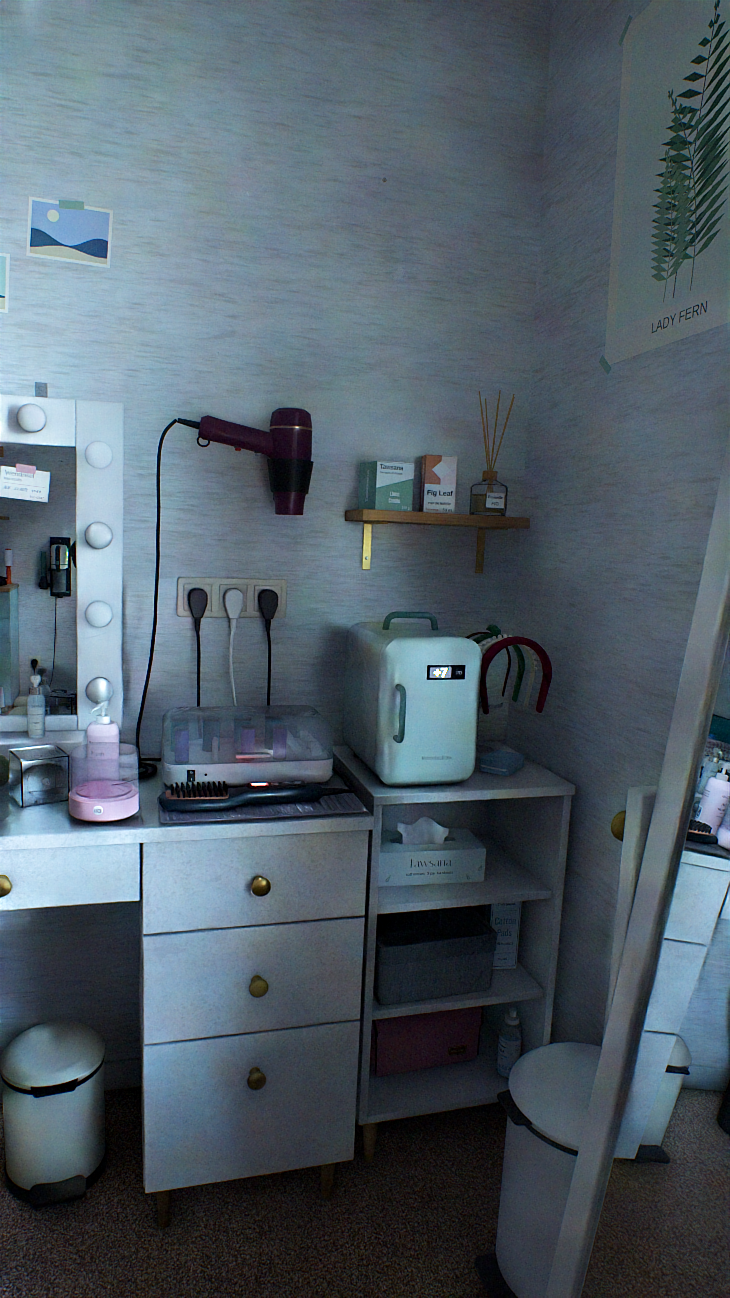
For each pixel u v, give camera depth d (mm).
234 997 1298
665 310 1293
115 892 1221
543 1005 1577
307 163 1555
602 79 1461
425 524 1688
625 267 1398
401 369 1665
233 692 1628
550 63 1646
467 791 1444
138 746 1484
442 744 1426
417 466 1705
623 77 1395
